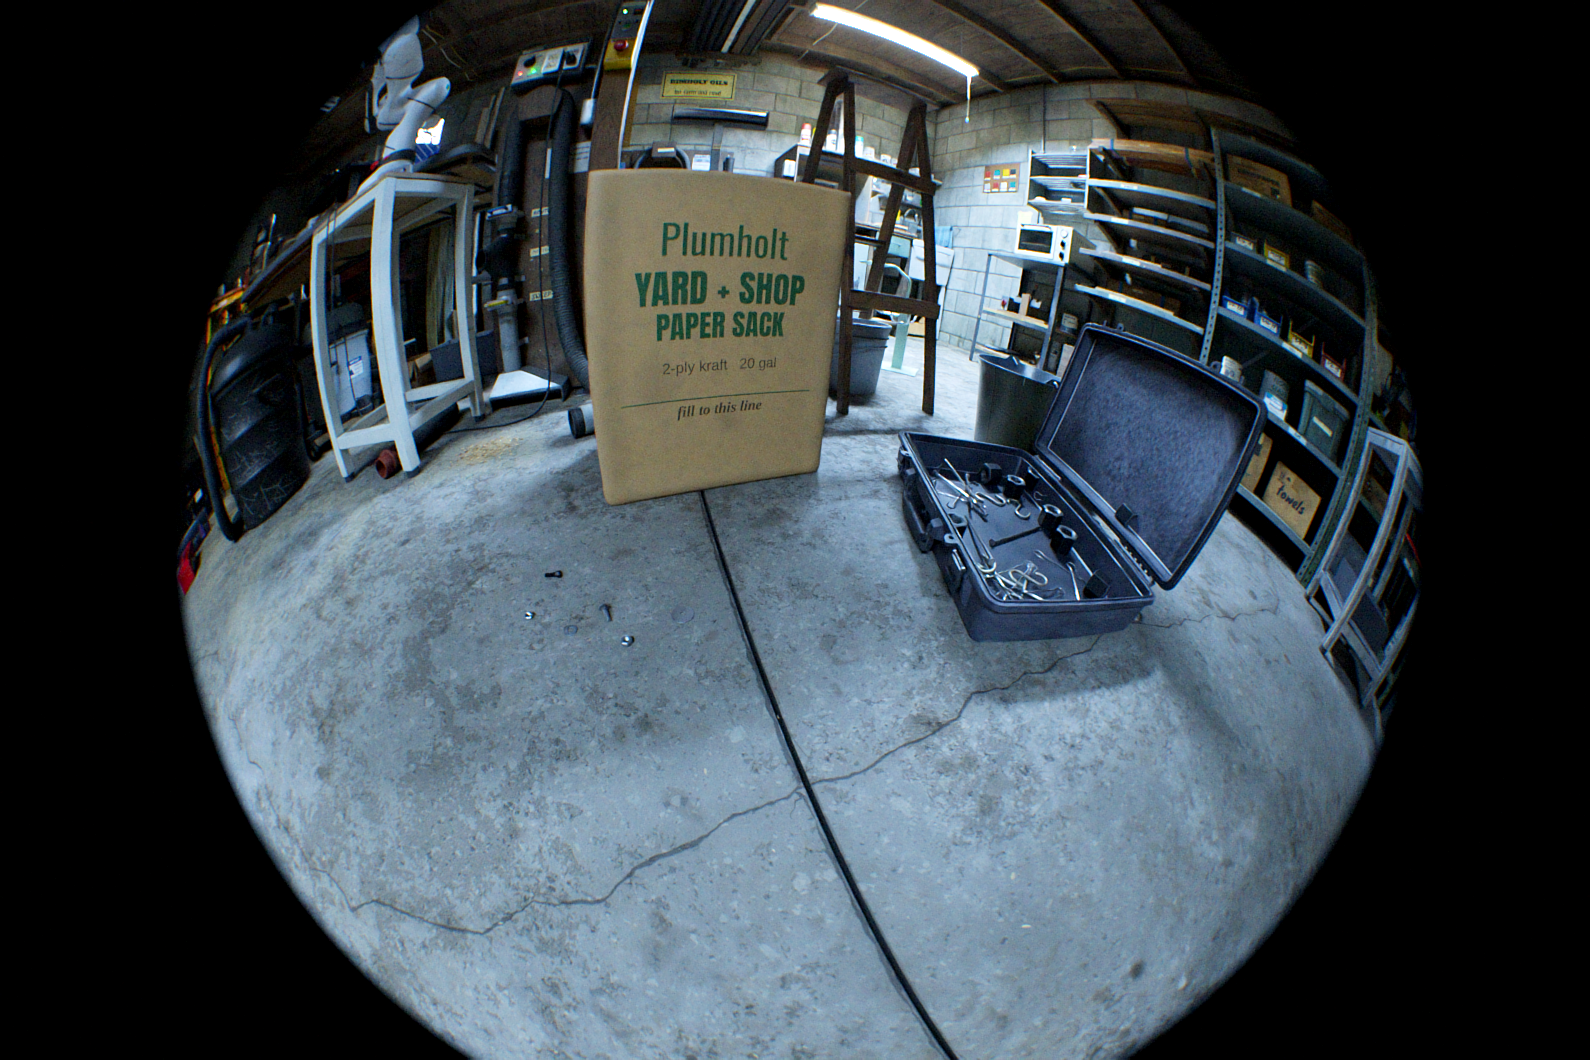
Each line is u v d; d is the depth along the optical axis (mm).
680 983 131
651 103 1708
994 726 350
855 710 367
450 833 170
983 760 317
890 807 281
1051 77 1069
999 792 286
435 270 1687
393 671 278
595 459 757
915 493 688
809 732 343
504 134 551
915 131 855
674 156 1952
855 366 1241
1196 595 537
